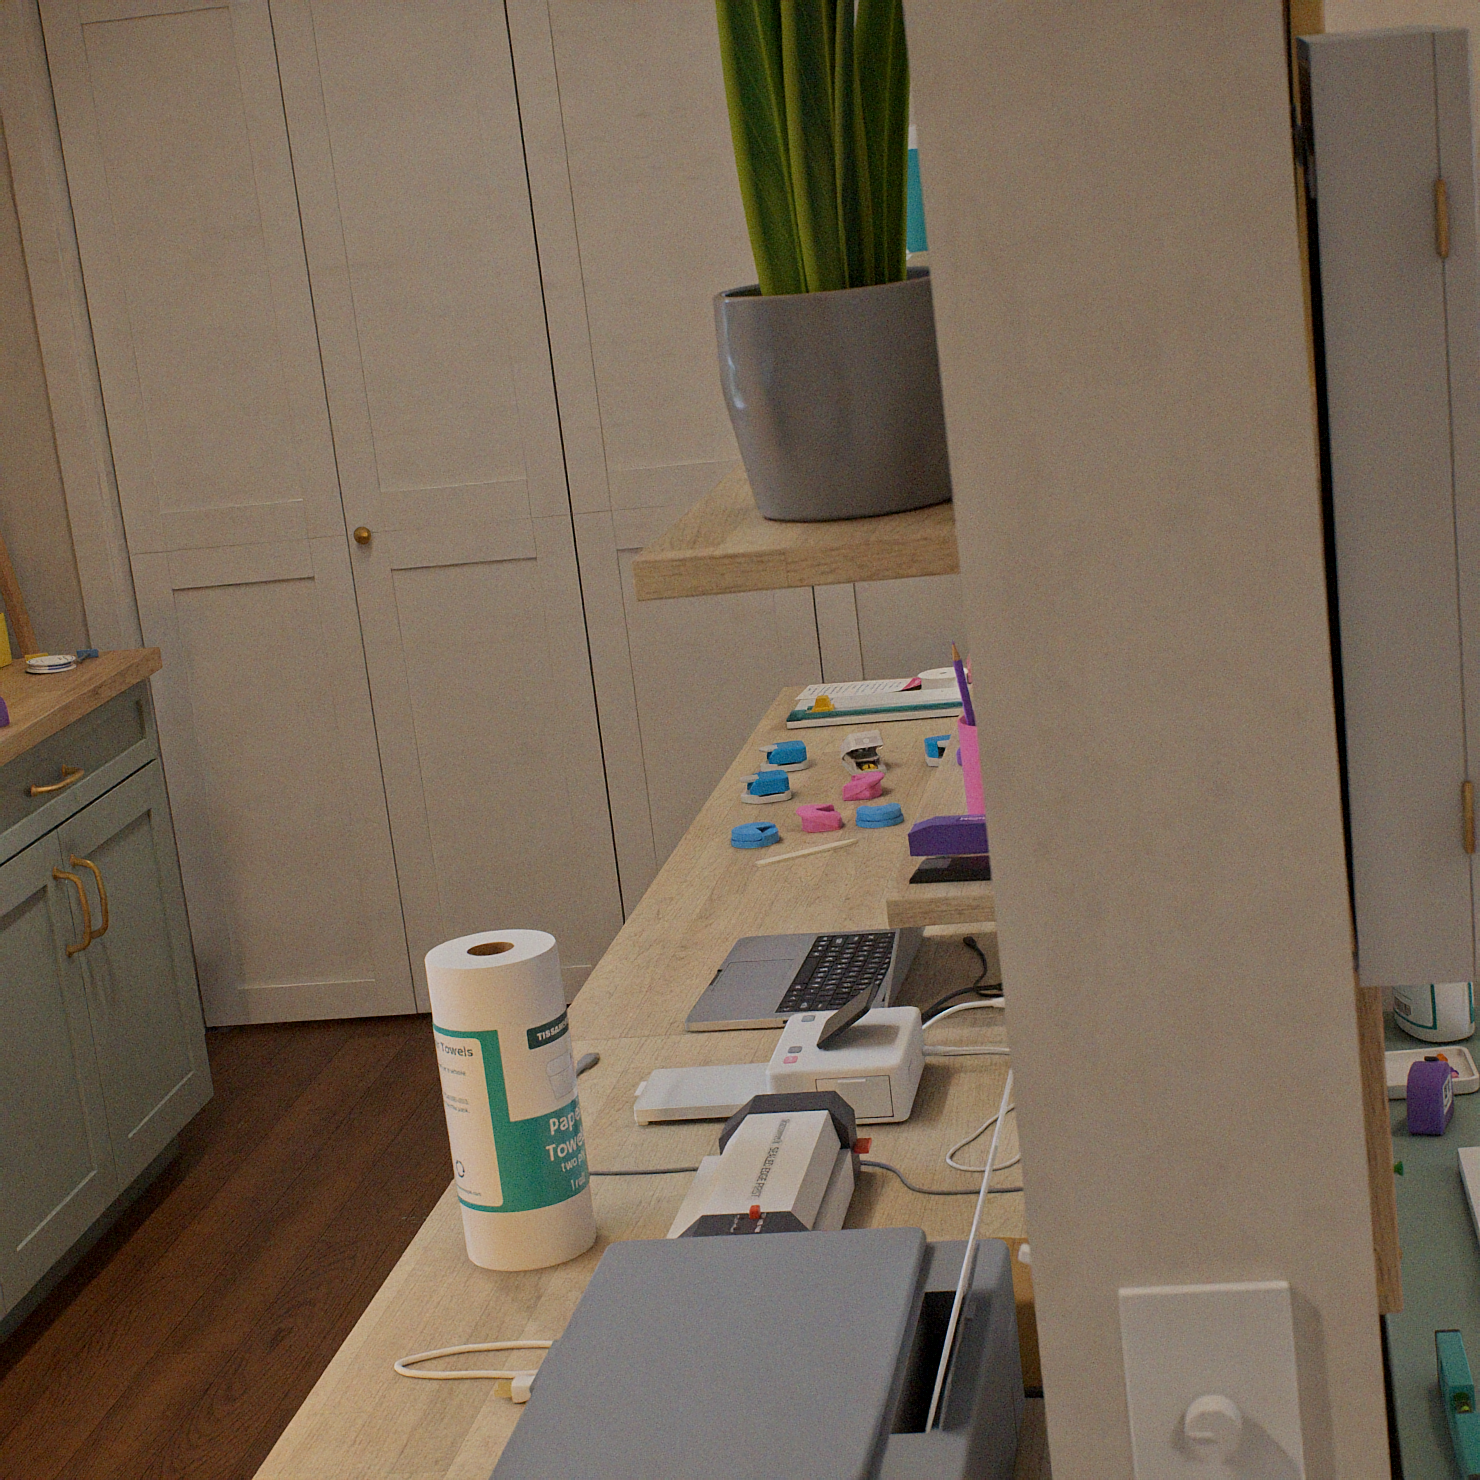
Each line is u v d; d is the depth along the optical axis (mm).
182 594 5897
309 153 5644
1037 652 1207
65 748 4864
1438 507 1202
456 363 5707
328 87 5617
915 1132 2903
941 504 1816
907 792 4226
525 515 5749
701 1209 2591
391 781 5918
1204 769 1208
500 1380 2453
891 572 1718
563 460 5714
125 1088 5002
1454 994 2845
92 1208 4812
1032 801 1221
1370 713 1225
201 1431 4246
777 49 1767
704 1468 1924
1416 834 1234
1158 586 1193
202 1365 4472
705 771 5826
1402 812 1233
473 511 5763
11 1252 4505
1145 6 1141
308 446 5780
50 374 5765
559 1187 2669
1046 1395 1283
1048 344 1177
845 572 1722
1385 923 1245
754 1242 2283
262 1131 5476
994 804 1224
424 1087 5616
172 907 5248
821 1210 2626
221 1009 6088
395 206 5652
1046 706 1211
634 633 5781
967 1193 2734
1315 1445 1270
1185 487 1182
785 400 1775
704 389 5649
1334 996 1222
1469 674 1216
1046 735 1214
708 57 5501
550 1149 2658
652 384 5661
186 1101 5244
